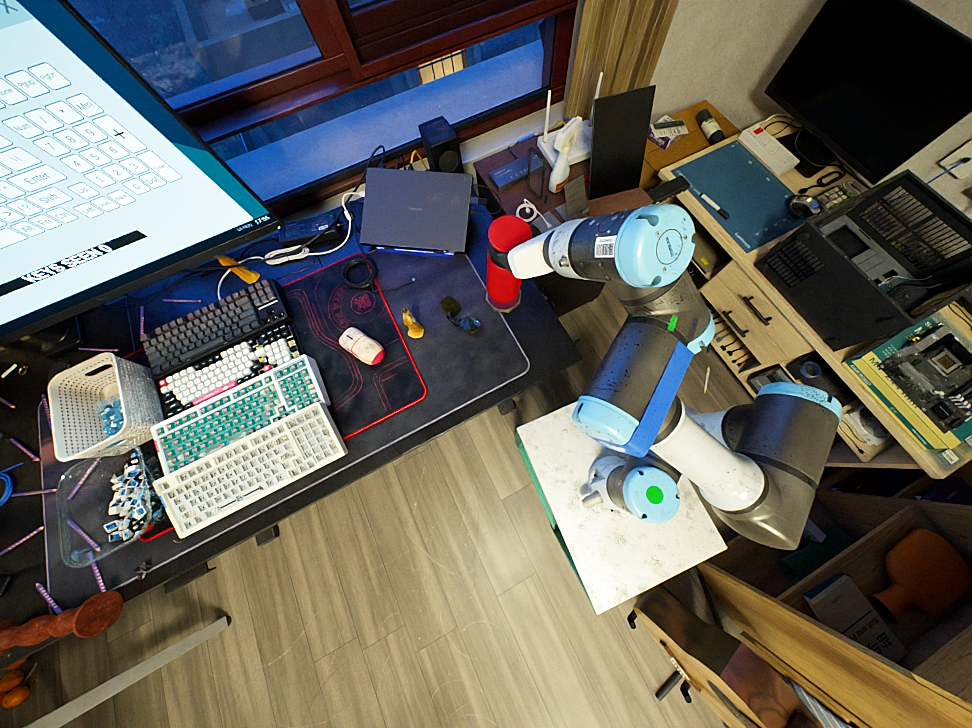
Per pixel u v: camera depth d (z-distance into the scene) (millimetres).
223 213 638
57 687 1227
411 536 1351
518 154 1069
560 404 1504
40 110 422
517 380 787
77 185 501
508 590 1280
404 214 878
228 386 767
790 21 1154
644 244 227
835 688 804
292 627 1264
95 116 449
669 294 271
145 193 551
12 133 427
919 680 561
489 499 1387
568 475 718
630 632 1225
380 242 883
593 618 1243
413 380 788
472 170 1236
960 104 834
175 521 678
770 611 920
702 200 1155
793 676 979
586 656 1206
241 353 792
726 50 1330
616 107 810
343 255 917
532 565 1305
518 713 1161
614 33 952
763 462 323
